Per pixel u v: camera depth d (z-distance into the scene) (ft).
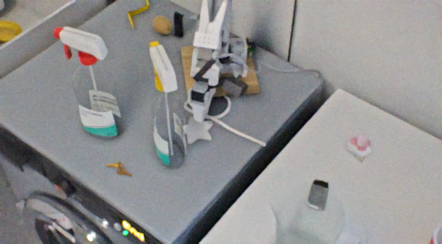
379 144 4.218
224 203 4.143
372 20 4.323
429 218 3.829
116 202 3.875
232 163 4.091
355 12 4.375
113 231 4.279
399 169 4.078
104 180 3.986
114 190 3.934
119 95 4.498
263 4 4.930
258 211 3.841
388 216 3.832
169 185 3.965
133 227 3.901
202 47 3.958
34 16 6.601
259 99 4.490
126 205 3.859
